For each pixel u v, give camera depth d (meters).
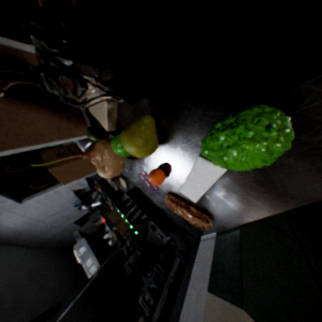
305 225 0.188
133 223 0.415
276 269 0.125
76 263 4.021
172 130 0.151
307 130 0.074
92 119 0.336
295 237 0.164
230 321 0.098
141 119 0.142
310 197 0.090
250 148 0.059
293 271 0.126
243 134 0.061
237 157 0.066
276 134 0.055
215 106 0.103
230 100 0.093
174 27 0.093
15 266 2.065
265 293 0.106
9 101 0.219
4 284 1.736
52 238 3.147
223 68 0.086
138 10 0.105
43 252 2.937
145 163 0.251
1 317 1.470
